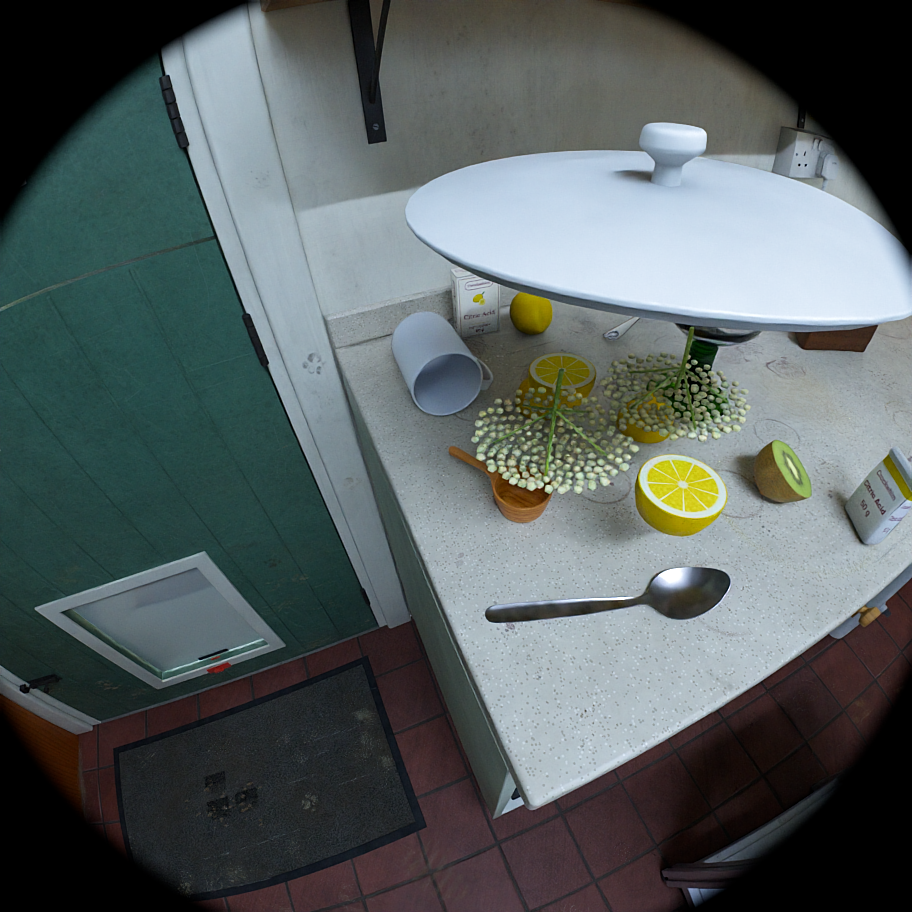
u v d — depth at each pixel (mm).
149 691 1067
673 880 741
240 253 507
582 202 197
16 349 467
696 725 1014
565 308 665
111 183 406
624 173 234
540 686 297
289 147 453
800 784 874
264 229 485
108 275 464
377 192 519
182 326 538
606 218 180
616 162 259
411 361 466
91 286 464
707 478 285
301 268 530
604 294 140
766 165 681
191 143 412
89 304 475
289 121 435
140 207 434
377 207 532
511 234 178
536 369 384
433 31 418
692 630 314
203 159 427
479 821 919
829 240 163
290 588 988
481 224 190
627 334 603
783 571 338
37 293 447
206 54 348
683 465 294
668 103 556
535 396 387
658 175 210
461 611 340
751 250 154
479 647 319
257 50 376
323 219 518
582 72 495
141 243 458
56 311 461
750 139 635
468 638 324
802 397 488
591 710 283
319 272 560
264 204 467
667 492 280
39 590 718
